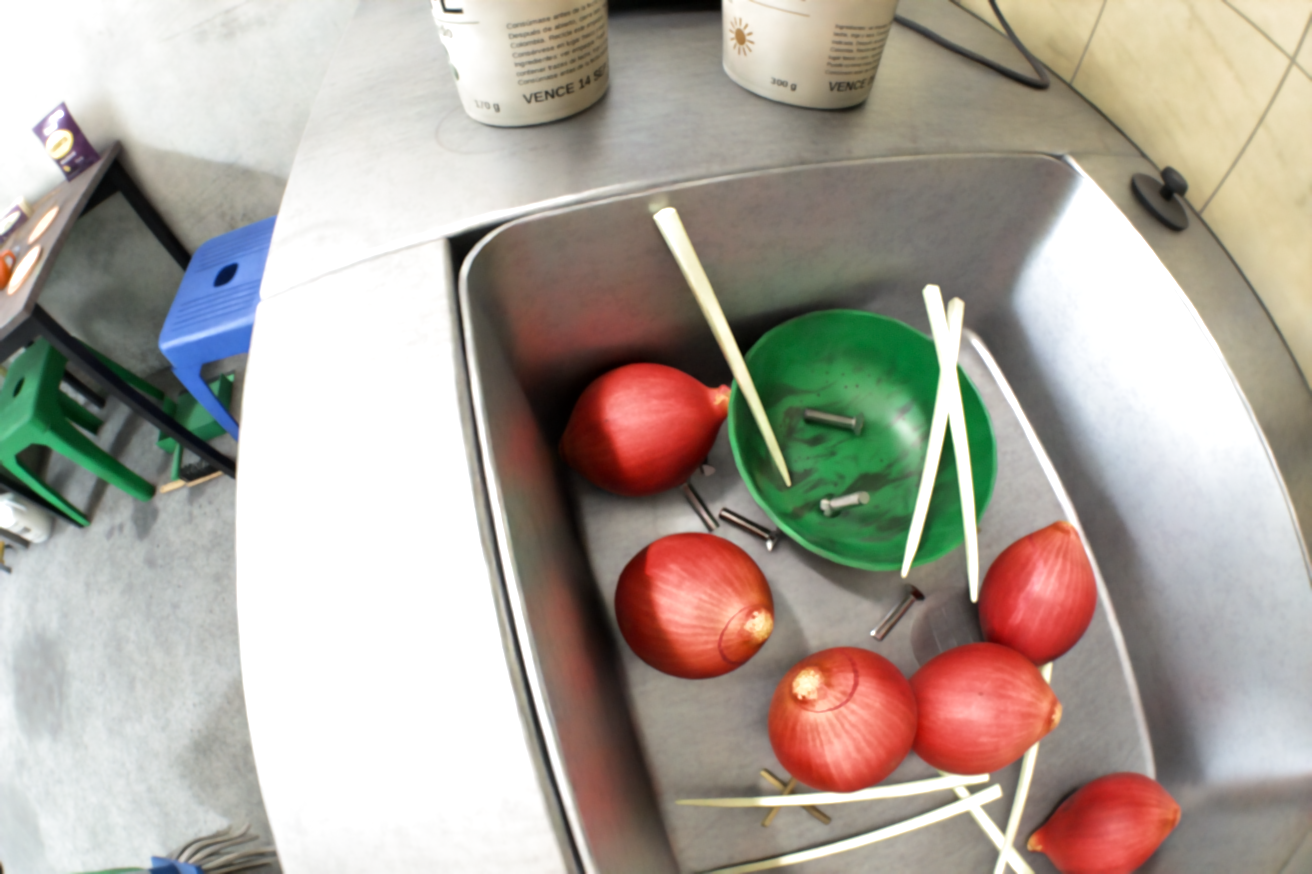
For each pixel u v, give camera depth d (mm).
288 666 122
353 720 116
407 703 119
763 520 299
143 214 846
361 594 132
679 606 210
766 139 217
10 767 626
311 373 167
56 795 641
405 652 125
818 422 322
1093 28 228
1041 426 305
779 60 211
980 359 345
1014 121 239
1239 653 143
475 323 179
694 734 247
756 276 262
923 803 216
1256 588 137
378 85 269
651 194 203
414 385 163
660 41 271
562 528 247
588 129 224
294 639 126
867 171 216
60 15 385
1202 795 136
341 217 206
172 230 965
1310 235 121
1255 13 88
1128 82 224
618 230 214
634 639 223
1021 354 311
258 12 653
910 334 284
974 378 338
